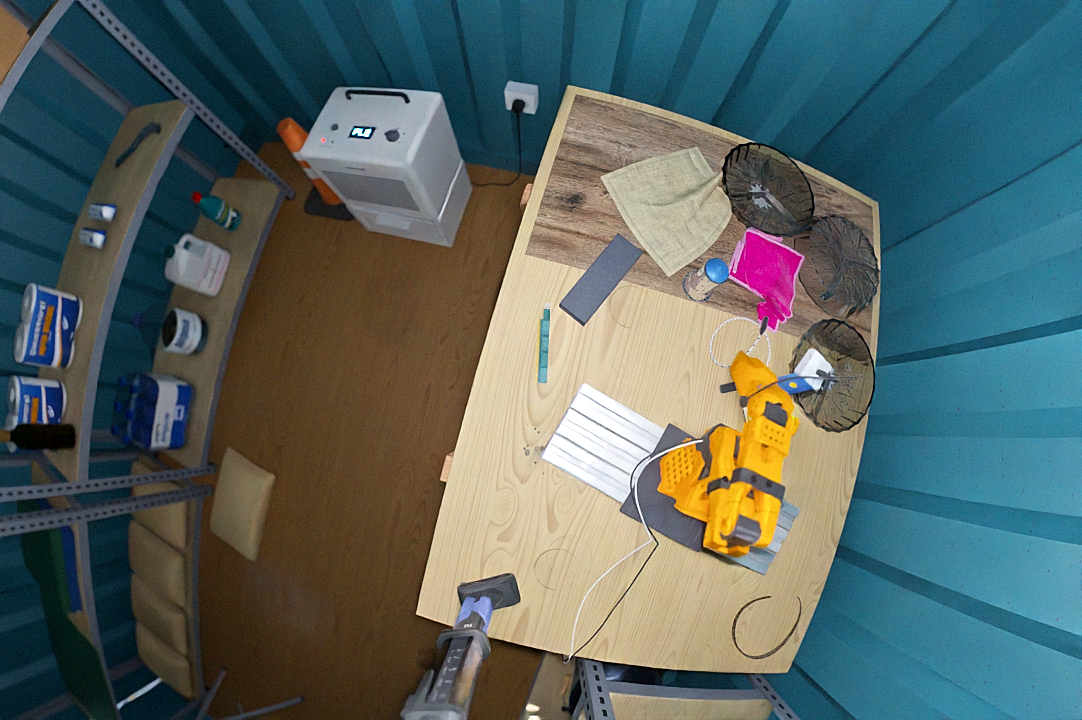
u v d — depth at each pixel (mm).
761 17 554
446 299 1415
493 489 630
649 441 597
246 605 1293
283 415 1375
